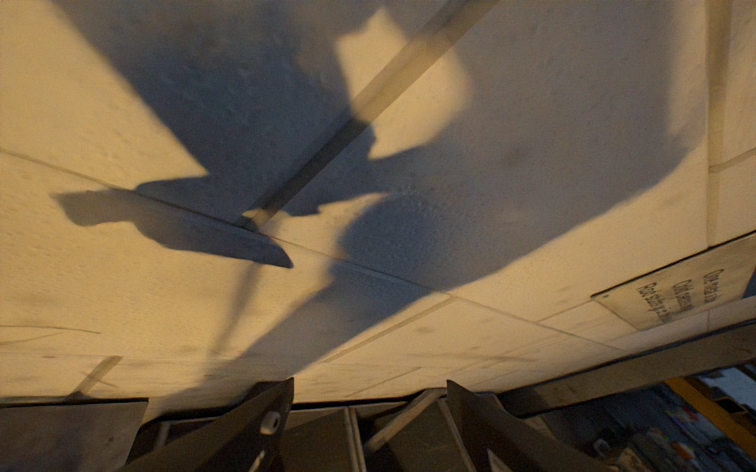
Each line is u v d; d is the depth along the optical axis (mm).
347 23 76
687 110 124
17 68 71
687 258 269
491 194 143
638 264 260
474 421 75
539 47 91
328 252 155
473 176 130
